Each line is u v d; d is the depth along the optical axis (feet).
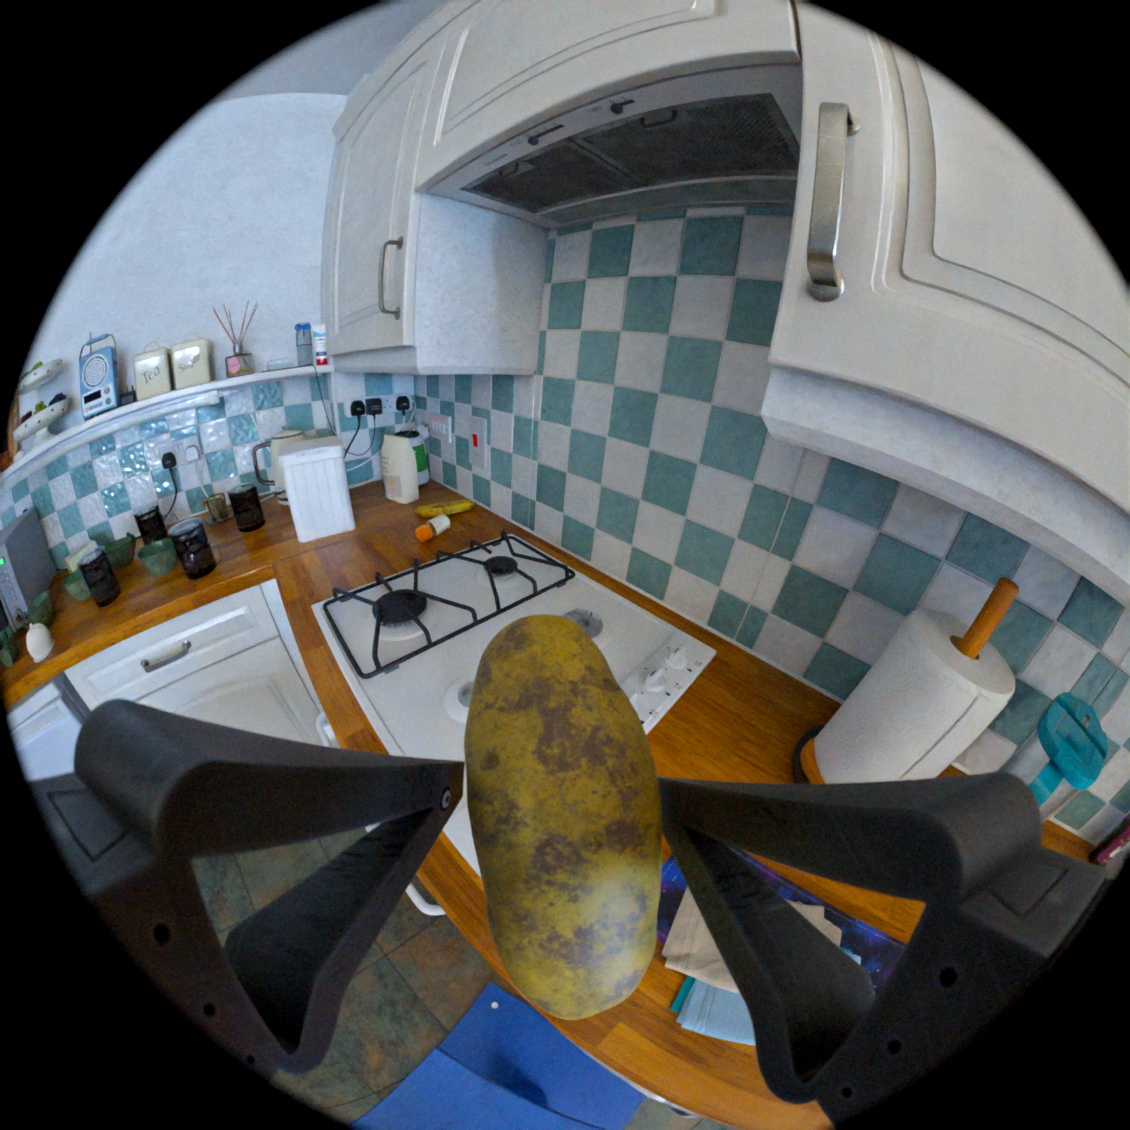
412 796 0.186
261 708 2.558
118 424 1.546
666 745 1.504
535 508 3.041
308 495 2.463
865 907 0.850
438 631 1.913
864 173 0.384
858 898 0.886
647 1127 0.874
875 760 1.029
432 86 0.892
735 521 1.918
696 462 1.963
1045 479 0.423
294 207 2.101
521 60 0.615
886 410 0.629
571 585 2.464
